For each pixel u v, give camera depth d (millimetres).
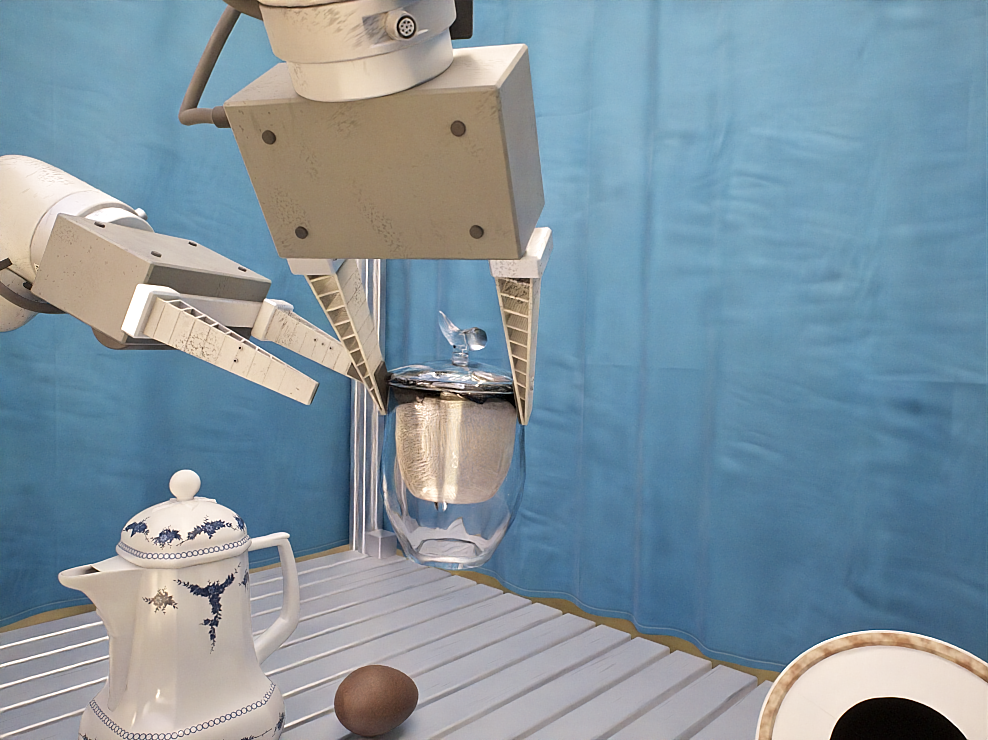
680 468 894
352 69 286
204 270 477
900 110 704
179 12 1016
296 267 383
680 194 880
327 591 1038
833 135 760
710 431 850
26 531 916
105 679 768
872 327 728
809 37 773
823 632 782
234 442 1105
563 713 726
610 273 944
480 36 1094
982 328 670
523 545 1036
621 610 960
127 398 977
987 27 664
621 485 952
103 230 457
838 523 767
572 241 996
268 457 1139
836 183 759
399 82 293
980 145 670
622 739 671
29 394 912
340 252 354
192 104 360
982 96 668
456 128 297
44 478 933
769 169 797
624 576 956
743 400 821
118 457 975
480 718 703
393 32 273
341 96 294
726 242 826
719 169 838
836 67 756
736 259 820
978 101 670
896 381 711
